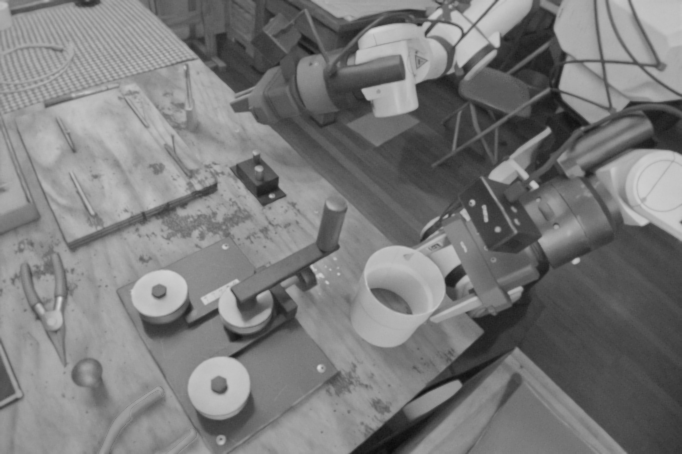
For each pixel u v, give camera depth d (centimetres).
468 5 71.1
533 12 70.0
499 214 34.3
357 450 117.9
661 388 145.5
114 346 44.2
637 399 141.2
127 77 78.0
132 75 78.6
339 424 42.9
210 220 58.2
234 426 40.0
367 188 193.4
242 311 44.6
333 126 221.5
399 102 54.4
